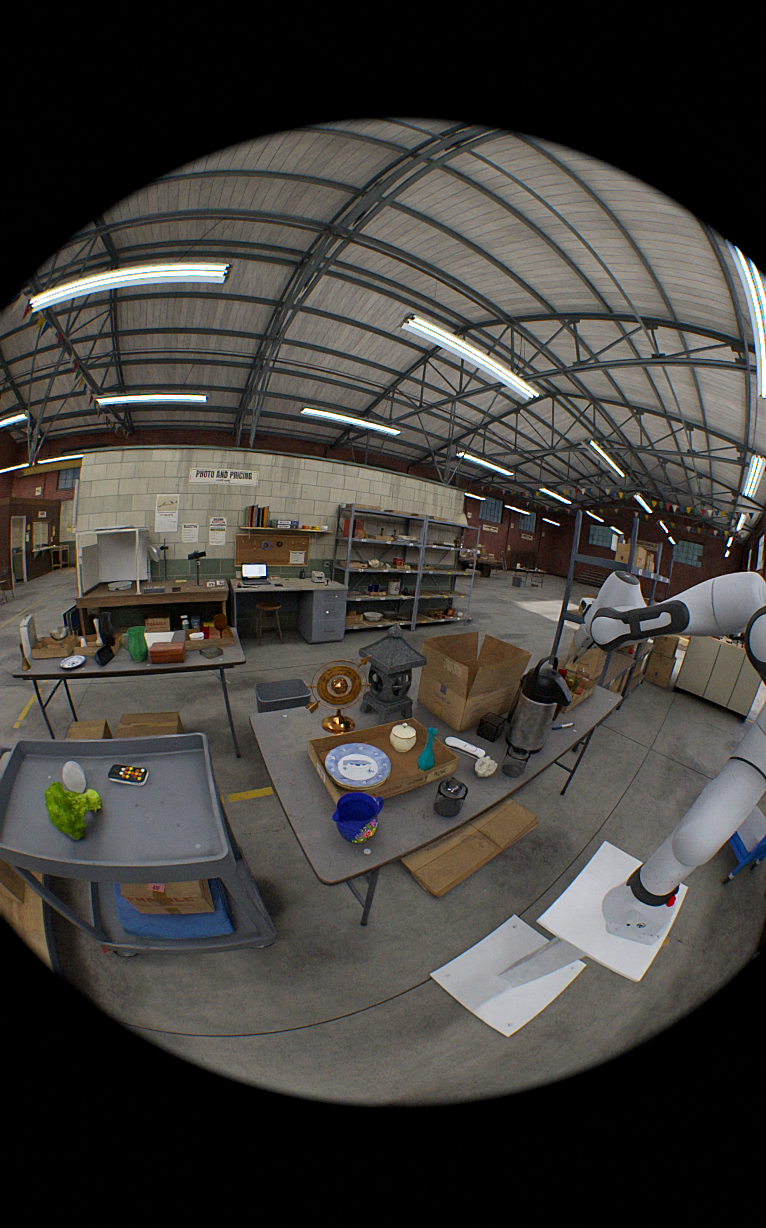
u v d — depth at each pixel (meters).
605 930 0.300
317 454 12.086
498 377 3.344
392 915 0.880
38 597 3.691
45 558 5.776
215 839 0.495
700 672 2.825
